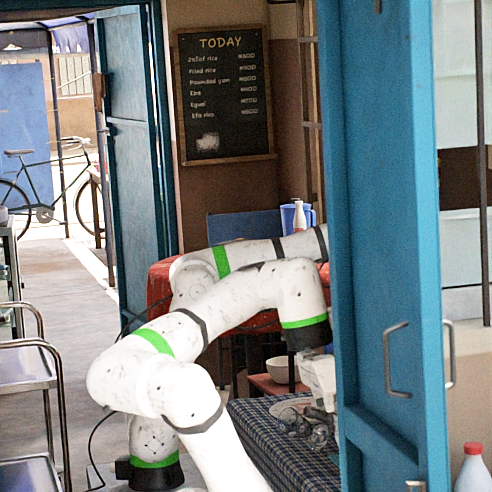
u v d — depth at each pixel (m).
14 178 12.377
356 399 2.409
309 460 3.282
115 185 7.205
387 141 2.126
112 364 2.483
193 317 2.639
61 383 4.496
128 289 7.243
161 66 6.208
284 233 5.291
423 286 1.968
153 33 6.208
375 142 2.181
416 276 1.975
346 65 2.285
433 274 1.969
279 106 6.159
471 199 4.133
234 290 2.732
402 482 2.135
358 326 2.368
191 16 6.089
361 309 2.341
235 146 6.222
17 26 12.077
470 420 2.538
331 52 2.298
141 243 6.867
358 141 2.264
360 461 2.430
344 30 2.278
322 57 2.310
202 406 2.387
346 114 2.312
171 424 2.440
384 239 2.187
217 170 6.230
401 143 2.066
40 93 12.322
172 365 2.416
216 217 5.970
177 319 2.620
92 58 9.582
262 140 6.252
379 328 2.258
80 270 10.747
